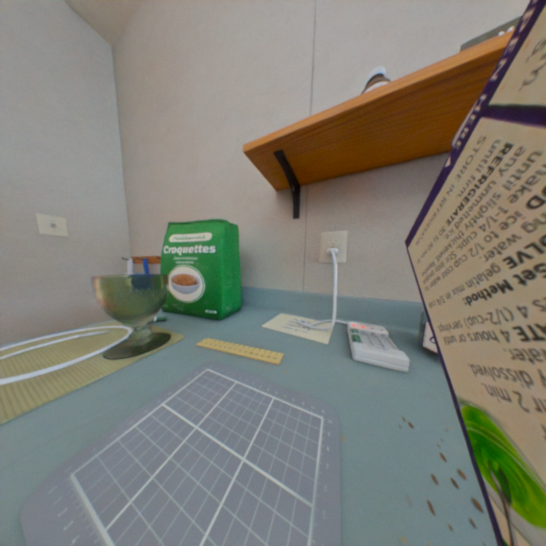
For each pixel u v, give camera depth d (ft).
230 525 0.239
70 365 0.602
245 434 0.368
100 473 0.296
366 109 0.655
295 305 1.356
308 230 1.300
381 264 1.093
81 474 0.294
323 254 1.247
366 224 1.109
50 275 1.997
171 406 0.438
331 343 0.821
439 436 0.374
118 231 2.571
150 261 2.394
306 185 1.270
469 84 0.561
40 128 1.864
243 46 1.396
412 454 0.337
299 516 0.248
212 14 1.508
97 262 2.374
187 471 0.300
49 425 0.386
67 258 2.112
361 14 1.005
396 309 1.030
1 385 0.499
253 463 0.314
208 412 0.421
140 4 1.968
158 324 1.045
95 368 0.586
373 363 0.639
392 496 0.275
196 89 1.694
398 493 0.279
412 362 0.667
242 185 1.551
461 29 0.827
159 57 1.909
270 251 1.483
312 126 0.738
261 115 1.385
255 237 1.543
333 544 0.224
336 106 0.676
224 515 0.248
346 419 0.413
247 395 0.478
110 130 2.407
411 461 0.325
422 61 0.903
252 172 1.484
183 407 0.435
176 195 2.028
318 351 0.742
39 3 1.805
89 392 0.487
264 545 0.222
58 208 2.019
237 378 0.550
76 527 0.235
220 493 0.272
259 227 1.511
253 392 0.490
